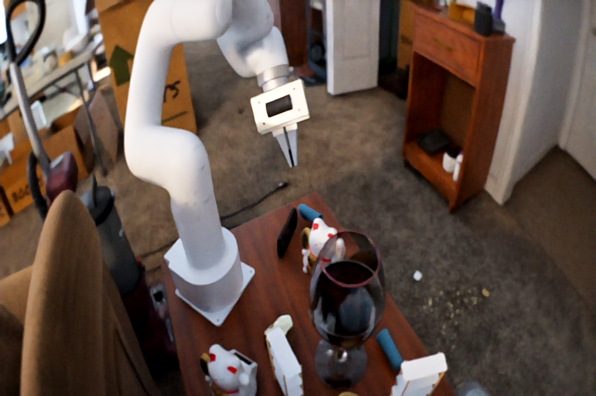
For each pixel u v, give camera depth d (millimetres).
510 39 1039
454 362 967
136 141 465
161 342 1021
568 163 1703
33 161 583
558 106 1607
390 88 2396
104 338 390
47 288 237
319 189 1661
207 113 2357
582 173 1612
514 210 1438
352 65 2281
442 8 1284
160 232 1525
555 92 1462
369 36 2206
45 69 1370
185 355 522
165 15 436
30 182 563
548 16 1034
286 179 1735
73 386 205
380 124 2075
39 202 580
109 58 1599
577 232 1253
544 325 962
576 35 1370
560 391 745
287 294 605
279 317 572
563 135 1783
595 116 1412
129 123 468
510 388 843
